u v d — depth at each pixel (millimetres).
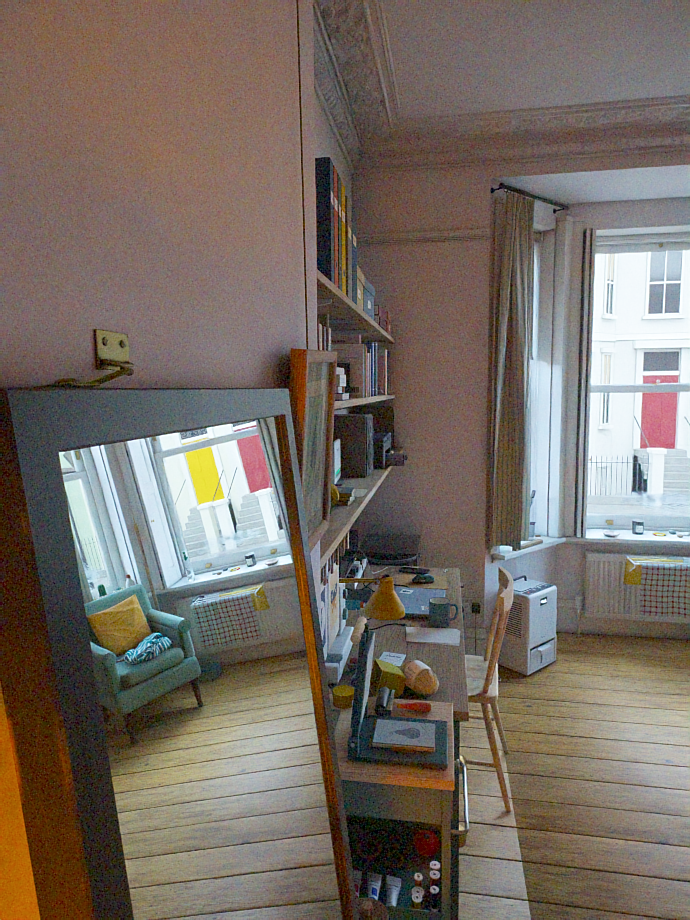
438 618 2357
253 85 781
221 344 676
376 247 3587
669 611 3807
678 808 2458
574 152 3355
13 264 353
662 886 2080
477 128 3263
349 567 2694
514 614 3580
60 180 395
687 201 3843
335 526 1583
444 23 2371
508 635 3623
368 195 3565
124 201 473
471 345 3555
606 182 3549
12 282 352
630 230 3960
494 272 3516
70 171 406
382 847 1724
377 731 1543
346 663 2067
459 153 3415
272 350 873
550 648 3642
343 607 2165
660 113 3122
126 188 476
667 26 2416
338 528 1560
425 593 2702
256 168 795
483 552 3663
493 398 3581
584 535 4033
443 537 3693
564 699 3305
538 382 4054
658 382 4134
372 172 3548
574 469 4037
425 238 3522
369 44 2481
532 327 4023
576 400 3993
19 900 365
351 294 1984
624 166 3335
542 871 2143
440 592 2714
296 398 891
